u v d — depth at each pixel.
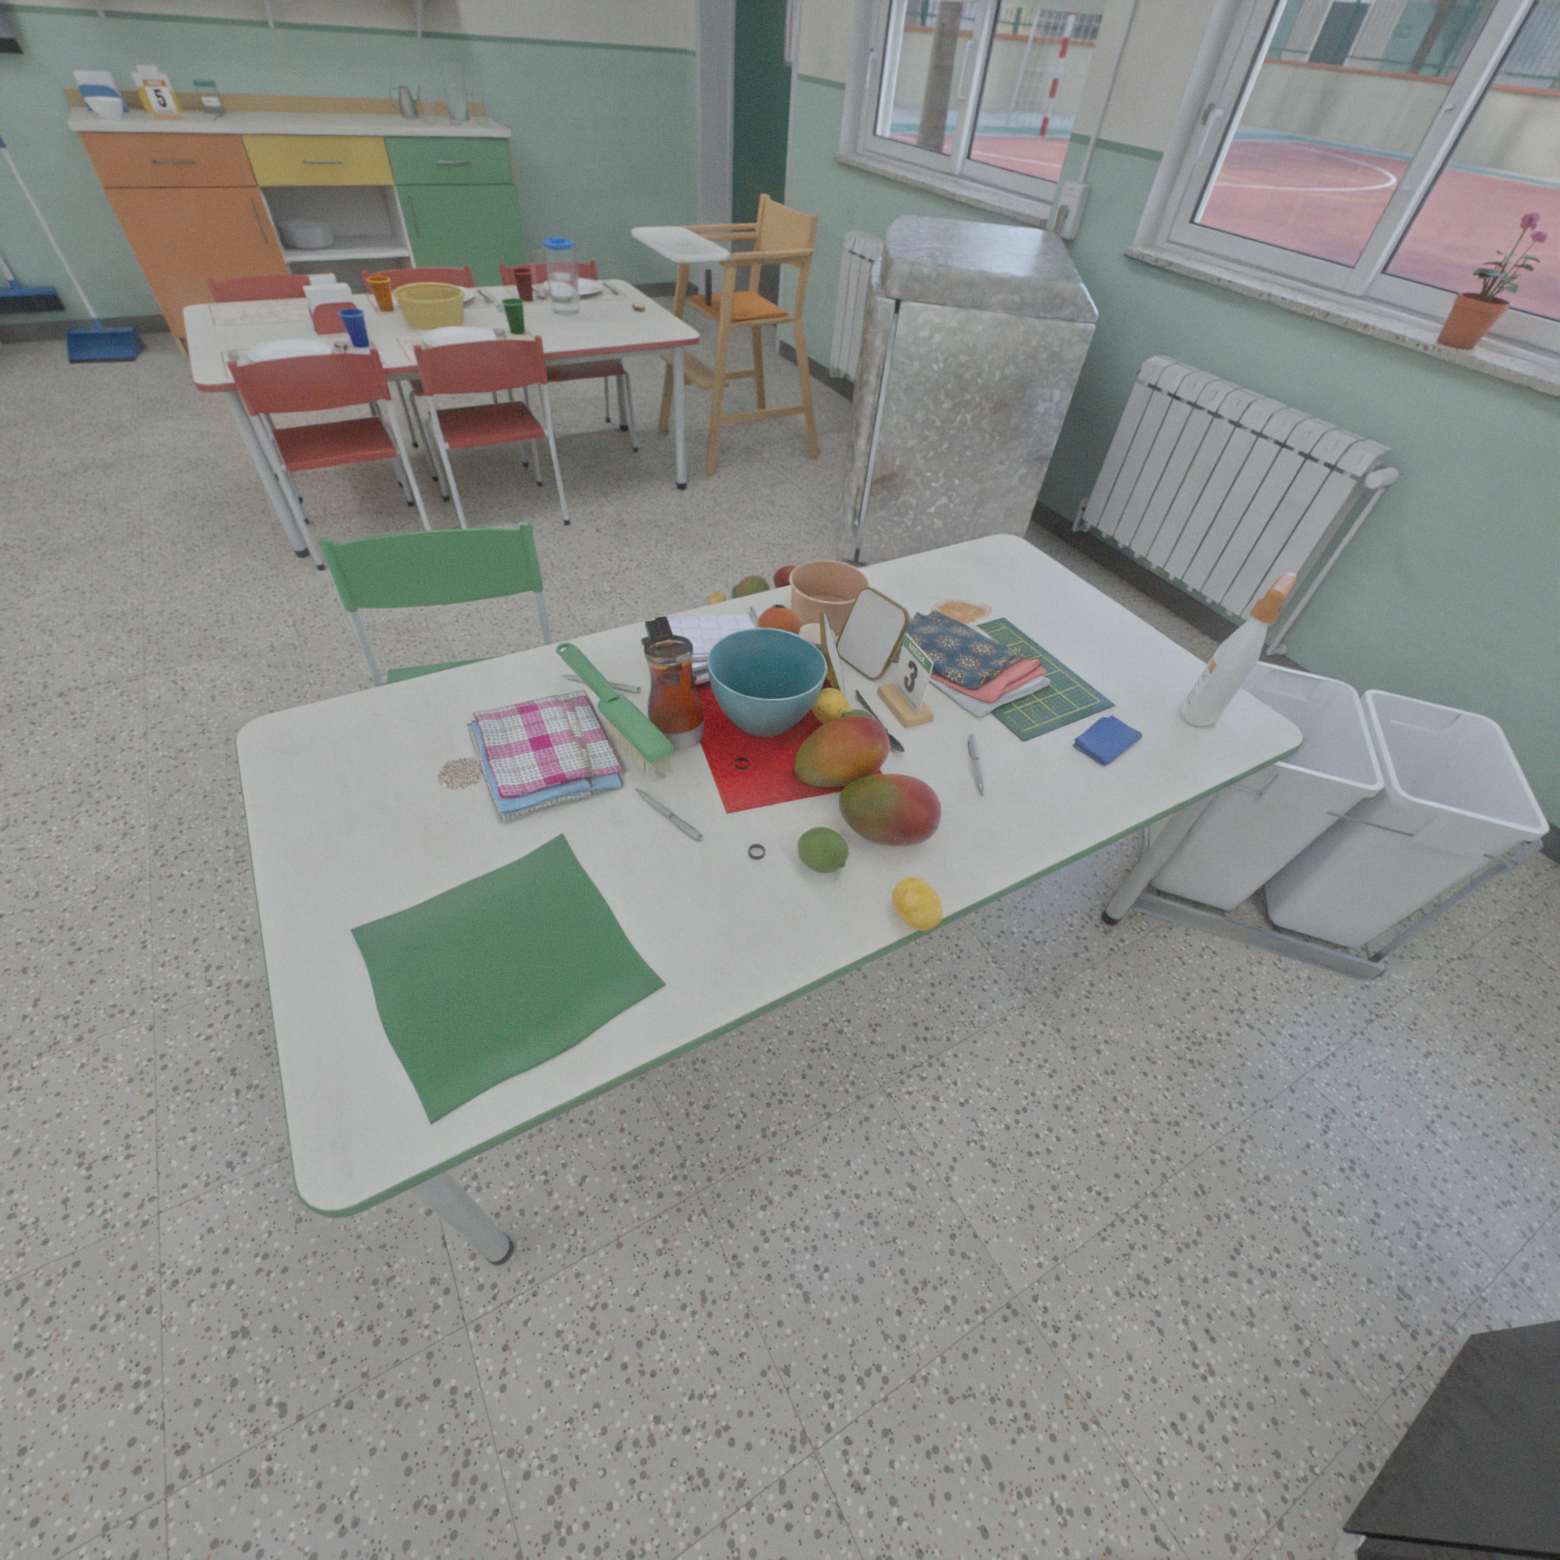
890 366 2.271
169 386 3.494
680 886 0.989
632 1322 1.182
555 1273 1.220
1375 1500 1.069
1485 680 2.022
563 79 4.069
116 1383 1.090
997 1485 1.081
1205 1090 1.508
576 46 4.005
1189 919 1.778
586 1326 1.175
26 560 2.470
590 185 4.445
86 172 3.475
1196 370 2.348
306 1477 1.037
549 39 3.936
